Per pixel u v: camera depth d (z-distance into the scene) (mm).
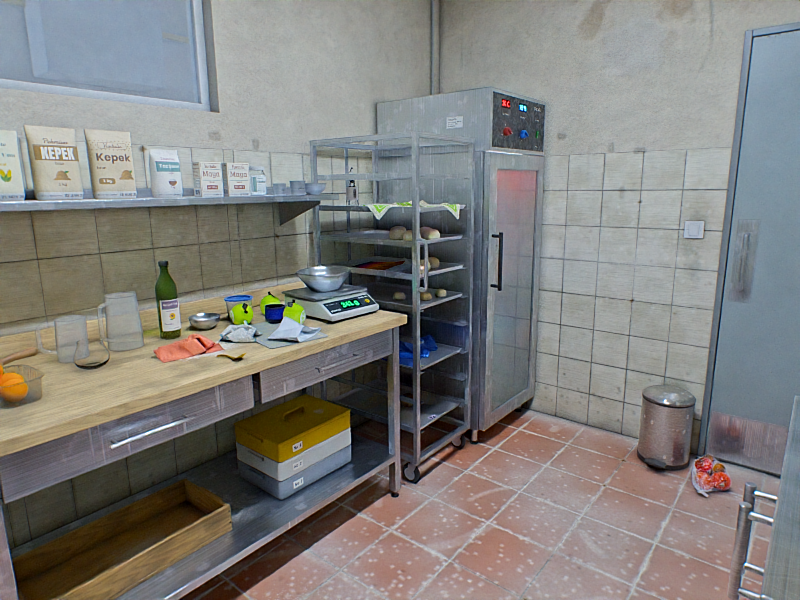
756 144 2428
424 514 2332
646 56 2658
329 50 2682
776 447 2576
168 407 1512
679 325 2767
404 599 1852
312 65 2609
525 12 3007
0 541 1225
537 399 3367
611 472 2656
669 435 2637
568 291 3118
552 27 2926
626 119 2765
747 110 2429
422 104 2773
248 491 2135
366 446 2496
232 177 2069
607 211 2902
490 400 2889
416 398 2438
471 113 2601
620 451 2864
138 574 1628
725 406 2689
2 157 1476
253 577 1965
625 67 2727
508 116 2674
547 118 3028
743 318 2575
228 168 2052
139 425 1452
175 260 2174
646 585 1904
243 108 2338
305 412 2290
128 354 1785
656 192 2731
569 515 2313
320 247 2698
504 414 3049
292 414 2271
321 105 2684
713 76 2495
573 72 2895
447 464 2750
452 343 2907
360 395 2973
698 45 2512
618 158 2820
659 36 2607
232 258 2384
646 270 2825
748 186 2474
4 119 1676
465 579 1943
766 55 2352
